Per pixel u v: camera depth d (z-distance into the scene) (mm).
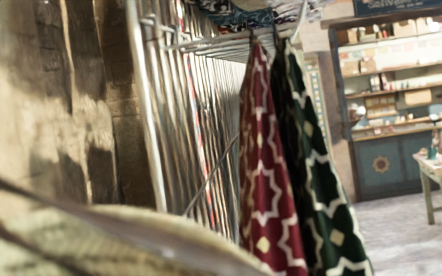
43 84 1287
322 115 15373
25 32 1240
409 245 11463
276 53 1186
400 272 10148
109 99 2245
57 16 1874
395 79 17600
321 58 15459
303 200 1140
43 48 1731
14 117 1114
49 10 1806
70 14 1977
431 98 17587
